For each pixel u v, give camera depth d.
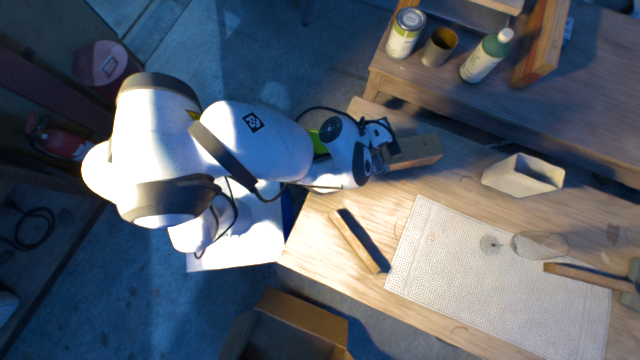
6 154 1.234
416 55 0.940
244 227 0.913
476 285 0.766
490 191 0.844
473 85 0.911
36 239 1.293
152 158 0.275
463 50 0.949
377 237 0.800
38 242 1.278
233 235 0.917
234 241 0.922
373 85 1.023
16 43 1.178
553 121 0.880
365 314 1.429
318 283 1.466
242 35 1.897
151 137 0.280
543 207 0.833
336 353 1.263
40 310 1.409
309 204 0.823
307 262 0.778
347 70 1.834
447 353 1.387
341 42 1.895
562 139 0.863
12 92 1.232
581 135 0.868
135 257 1.487
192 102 0.337
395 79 0.926
